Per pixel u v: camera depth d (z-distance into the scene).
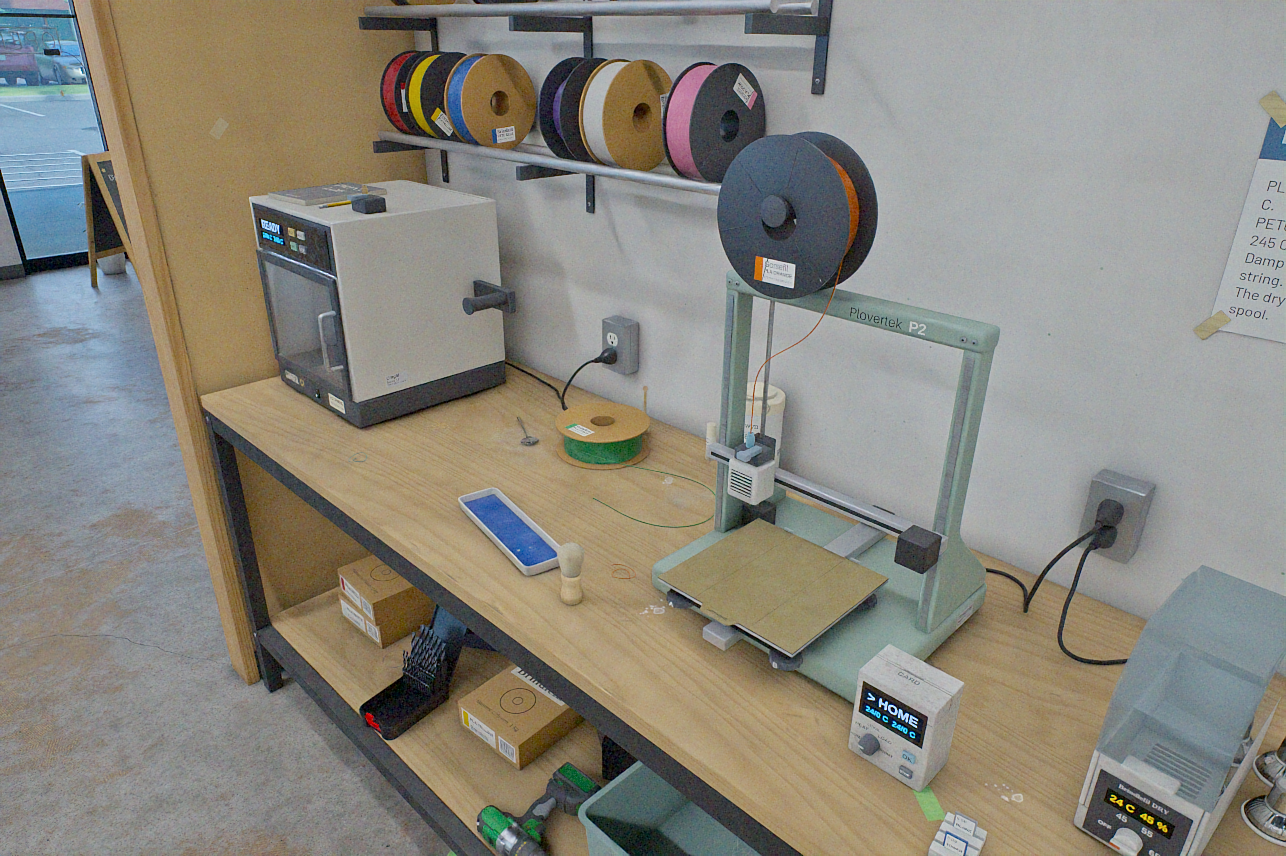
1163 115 1.109
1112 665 1.213
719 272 1.717
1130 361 1.224
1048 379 1.314
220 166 1.977
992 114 1.259
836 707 1.129
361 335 1.813
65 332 5.248
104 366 4.729
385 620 2.238
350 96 2.144
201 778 2.135
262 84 1.989
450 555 1.445
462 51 2.091
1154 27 1.089
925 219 1.379
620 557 1.447
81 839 1.969
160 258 1.939
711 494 1.651
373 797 2.089
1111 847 0.929
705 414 1.862
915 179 1.371
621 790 1.626
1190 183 1.110
